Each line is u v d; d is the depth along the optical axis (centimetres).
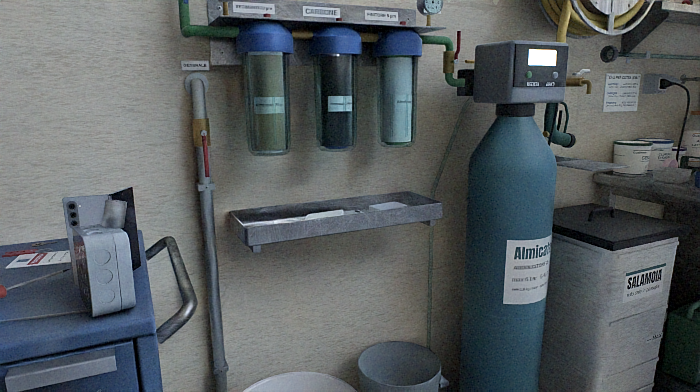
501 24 160.4
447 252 169.0
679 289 211.8
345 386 139.5
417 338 170.7
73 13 109.1
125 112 117.6
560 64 135.9
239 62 126.5
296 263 145.0
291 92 134.4
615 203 203.1
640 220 163.3
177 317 77.6
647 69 195.9
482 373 152.1
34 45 107.1
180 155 125.0
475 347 152.5
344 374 160.2
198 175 124.9
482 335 149.8
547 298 167.6
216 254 130.1
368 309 159.4
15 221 112.0
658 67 198.6
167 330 76.9
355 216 127.7
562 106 179.3
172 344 133.6
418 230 161.9
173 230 127.9
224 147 129.5
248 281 139.6
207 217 126.5
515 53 128.4
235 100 128.3
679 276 211.3
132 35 115.1
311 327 151.4
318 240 146.7
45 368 64.9
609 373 155.3
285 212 139.4
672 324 174.4
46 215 114.5
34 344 65.5
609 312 148.8
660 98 202.9
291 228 120.6
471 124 162.9
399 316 165.4
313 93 137.2
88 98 113.7
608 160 196.0
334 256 150.1
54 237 116.1
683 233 155.3
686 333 170.4
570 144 159.9
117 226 74.7
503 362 148.2
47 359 66.8
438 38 139.0
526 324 145.5
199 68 122.5
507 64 130.0
